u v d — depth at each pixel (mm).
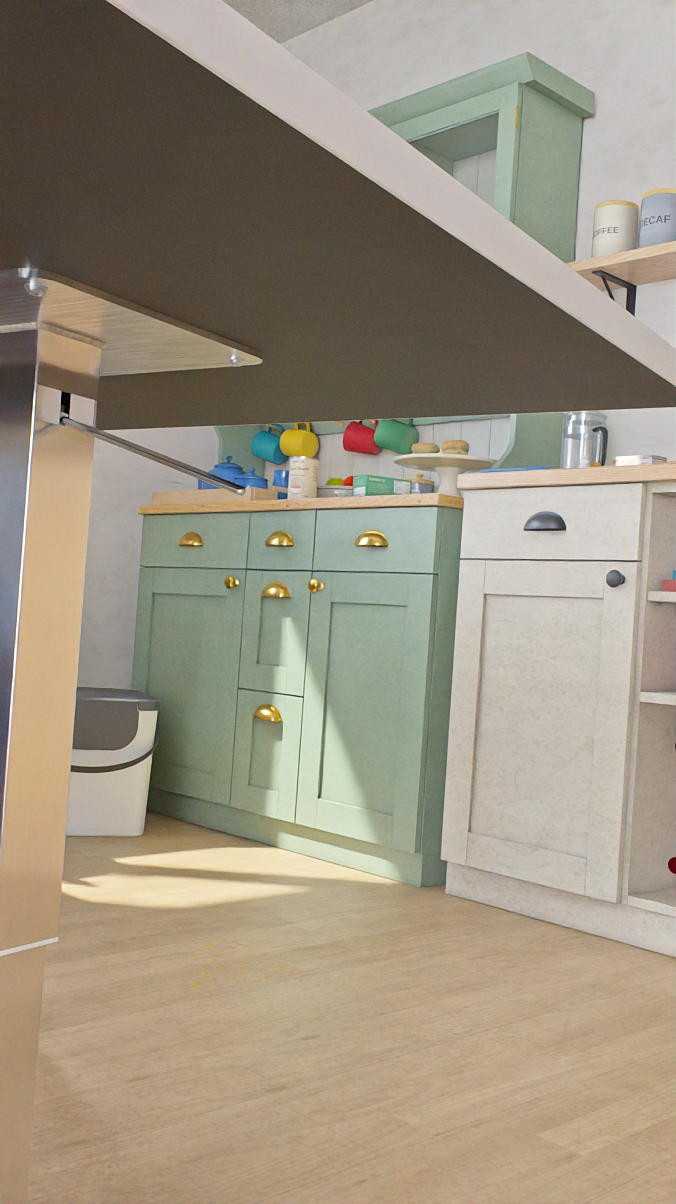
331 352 873
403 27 3422
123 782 2941
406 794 2610
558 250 2872
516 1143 1330
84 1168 1201
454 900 2504
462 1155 1290
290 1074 1486
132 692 3267
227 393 1063
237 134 489
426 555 2614
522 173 2768
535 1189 1223
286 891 2481
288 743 2899
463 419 3095
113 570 3533
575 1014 1800
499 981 1944
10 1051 837
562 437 2734
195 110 468
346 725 2770
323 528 2860
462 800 2508
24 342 831
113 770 2894
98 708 2909
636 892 2254
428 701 2600
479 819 2483
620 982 1986
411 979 1922
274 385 1012
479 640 2504
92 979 1810
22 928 834
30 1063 853
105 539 3511
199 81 442
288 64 470
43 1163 1206
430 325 776
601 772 2268
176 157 518
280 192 552
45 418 833
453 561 2640
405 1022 1711
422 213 567
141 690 3360
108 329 827
